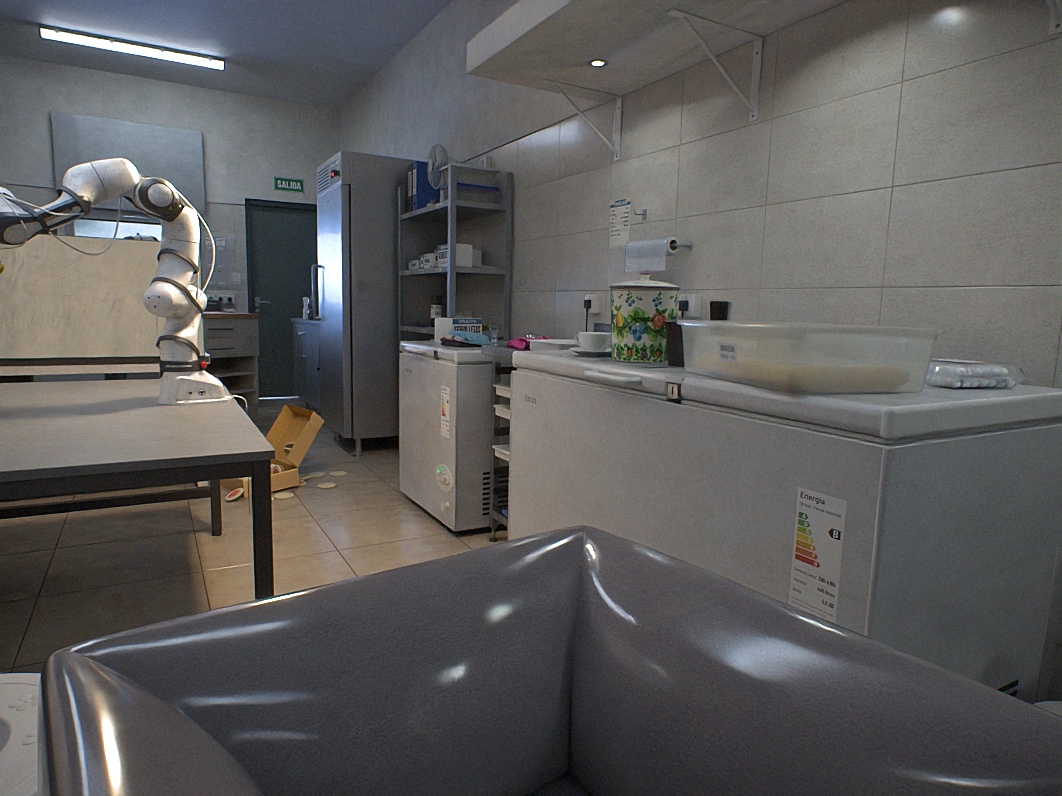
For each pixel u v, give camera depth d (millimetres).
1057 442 1370
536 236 3643
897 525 1124
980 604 1300
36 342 3213
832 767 606
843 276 2052
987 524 1273
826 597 1197
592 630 842
